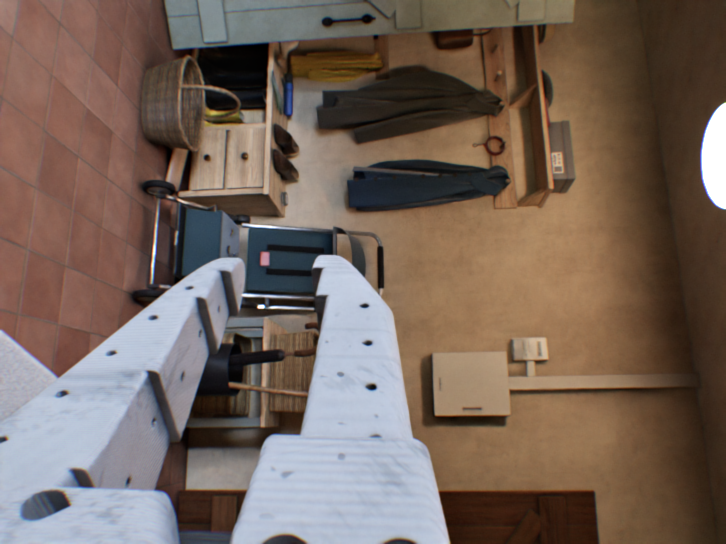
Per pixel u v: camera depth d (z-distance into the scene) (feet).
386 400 0.269
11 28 5.666
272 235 9.350
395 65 11.148
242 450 9.618
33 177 5.949
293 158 10.861
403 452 0.200
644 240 9.846
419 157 10.622
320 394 0.274
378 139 10.649
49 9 6.288
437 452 9.316
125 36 7.996
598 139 10.379
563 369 9.449
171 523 0.185
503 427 9.315
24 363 1.434
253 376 9.909
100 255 7.197
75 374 0.290
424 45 11.197
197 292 0.351
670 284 9.621
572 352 9.502
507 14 8.955
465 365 9.302
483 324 9.756
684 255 9.431
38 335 5.950
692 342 9.244
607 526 8.806
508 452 9.213
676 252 9.721
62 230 6.424
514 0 8.808
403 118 10.181
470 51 11.069
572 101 10.610
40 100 6.097
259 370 9.925
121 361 0.298
